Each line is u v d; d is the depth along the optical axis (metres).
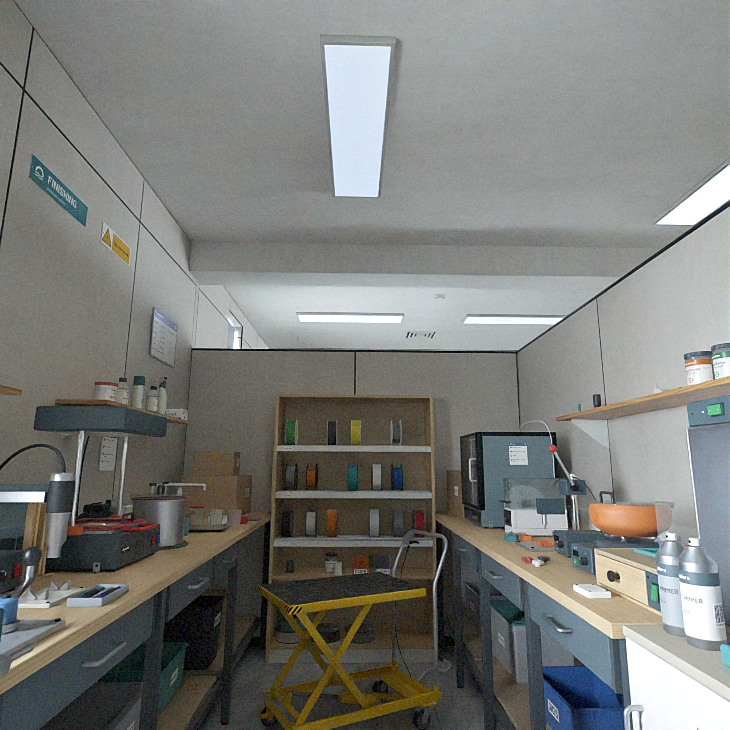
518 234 3.767
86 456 2.417
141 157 2.842
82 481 2.383
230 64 2.179
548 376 3.339
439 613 3.577
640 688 1.030
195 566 1.828
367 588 2.525
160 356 3.291
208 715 2.570
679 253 1.996
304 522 3.692
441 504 3.767
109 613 1.186
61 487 1.314
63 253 2.211
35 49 2.007
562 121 2.530
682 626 1.022
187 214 3.487
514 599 1.867
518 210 3.413
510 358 3.998
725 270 1.746
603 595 1.316
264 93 2.349
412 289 4.952
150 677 1.562
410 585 2.593
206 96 2.369
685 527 1.913
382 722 2.508
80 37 2.045
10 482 1.884
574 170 2.949
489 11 1.920
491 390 3.944
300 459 3.779
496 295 5.116
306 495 3.451
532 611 1.678
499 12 1.924
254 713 2.593
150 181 3.083
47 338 2.102
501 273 3.922
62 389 2.213
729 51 2.100
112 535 1.646
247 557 3.659
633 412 2.224
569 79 2.256
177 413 3.093
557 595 1.398
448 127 2.579
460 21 1.964
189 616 2.609
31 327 1.998
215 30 2.009
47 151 2.090
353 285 4.151
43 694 0.986
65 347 2.233
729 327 1.725
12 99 1.876
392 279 4.014
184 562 1.775
